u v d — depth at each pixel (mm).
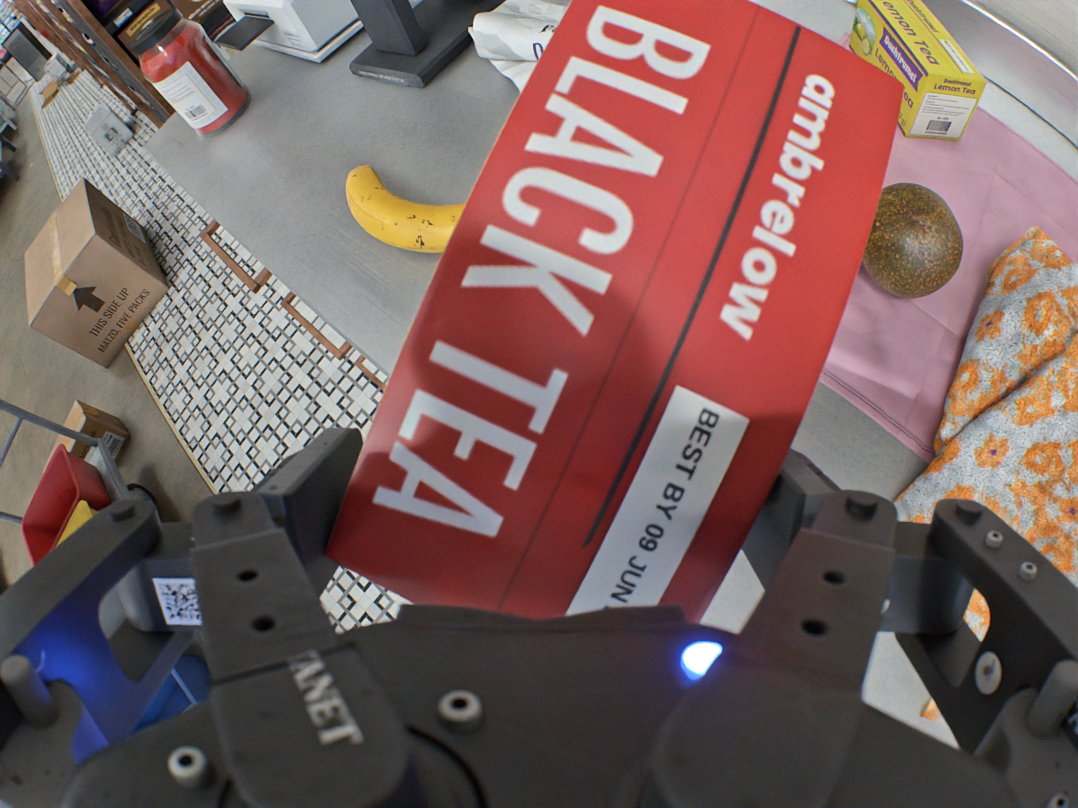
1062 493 215
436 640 51
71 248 1407
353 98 492
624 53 84
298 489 85
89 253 1410
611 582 88
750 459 86
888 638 257
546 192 87
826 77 80
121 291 1608
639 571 88
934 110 317
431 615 56
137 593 68
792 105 81
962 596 63
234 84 510
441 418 90
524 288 88
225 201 485
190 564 70
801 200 82
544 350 88
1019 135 333
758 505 86
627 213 85
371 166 448
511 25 418
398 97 476
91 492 1165
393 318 390
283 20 472
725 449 85
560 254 87
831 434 303
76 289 1444
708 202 84
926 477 268
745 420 85
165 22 387
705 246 85
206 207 490
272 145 497
